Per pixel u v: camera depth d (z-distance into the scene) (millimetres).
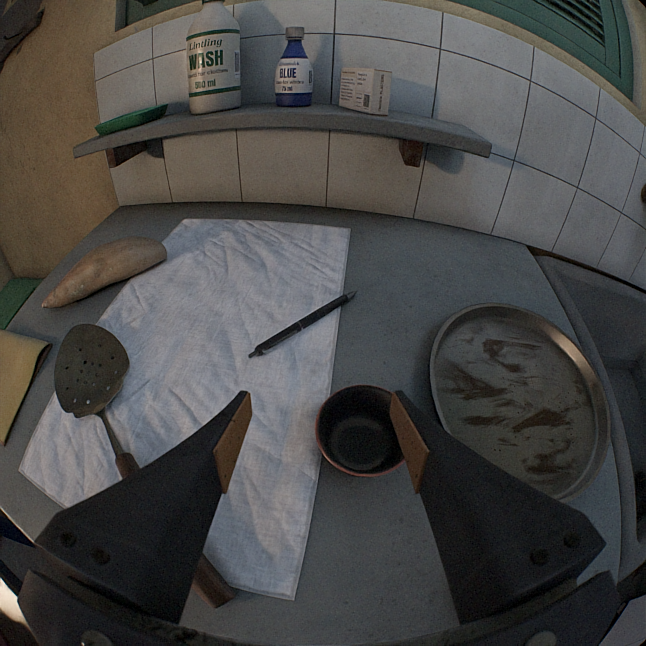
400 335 305
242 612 130
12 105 299
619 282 428
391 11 238
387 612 132
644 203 296
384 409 223
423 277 374
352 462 211
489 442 221
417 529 177
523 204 414
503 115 317
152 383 253
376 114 291
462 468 66
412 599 138
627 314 441
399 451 195
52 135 404
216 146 435
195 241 419
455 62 278
